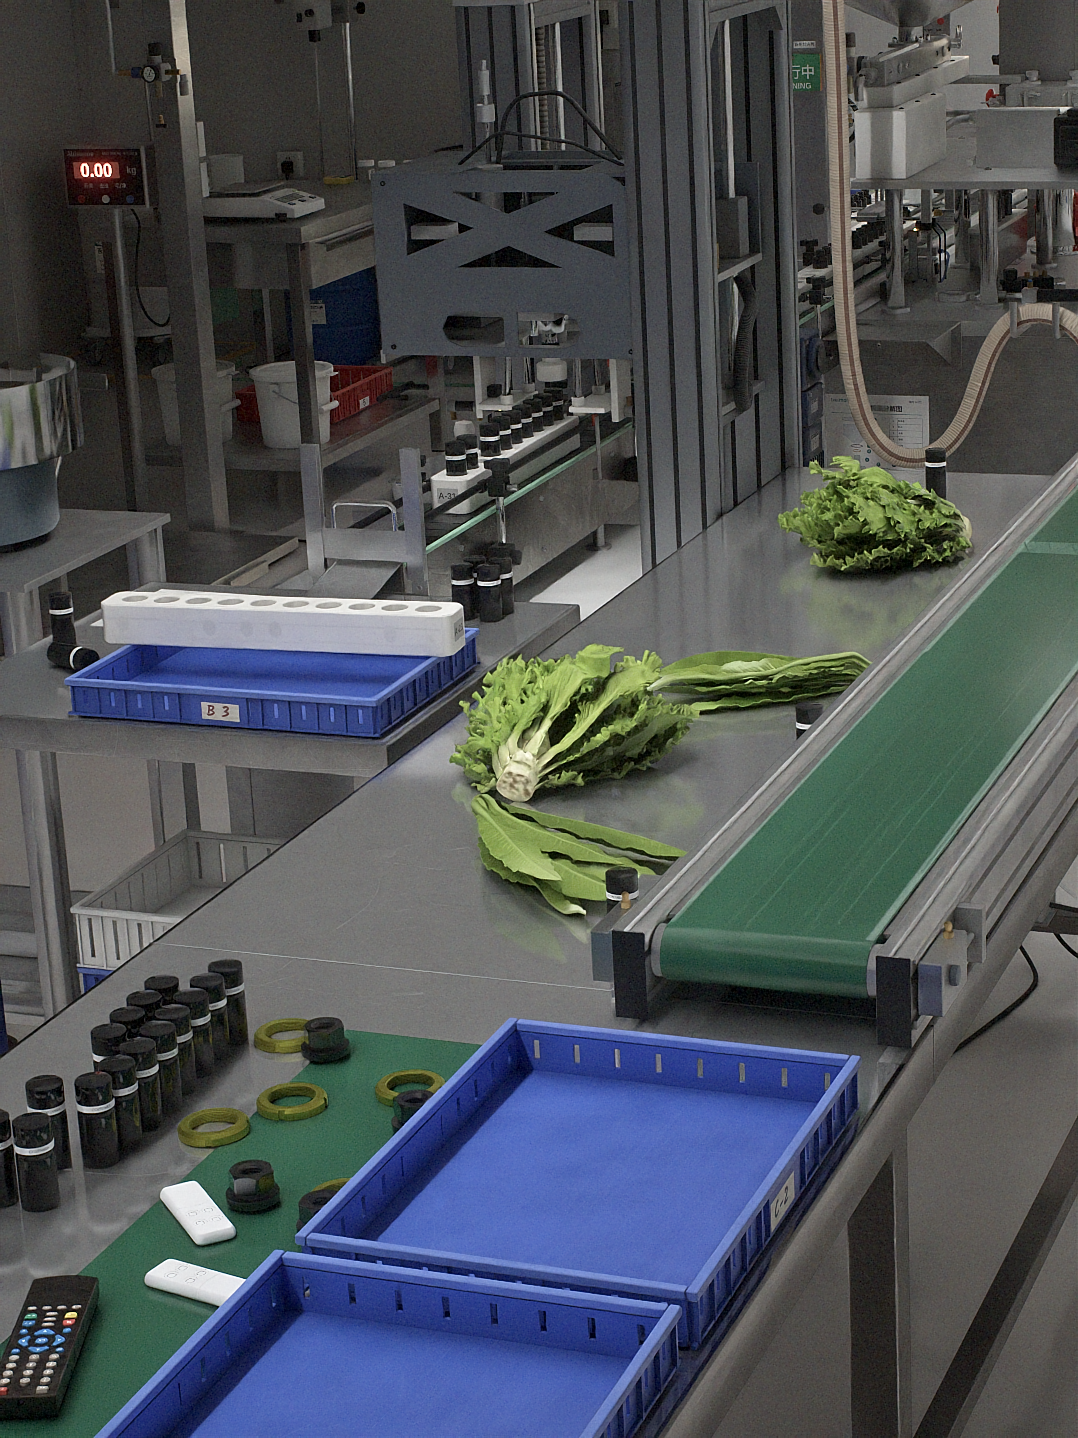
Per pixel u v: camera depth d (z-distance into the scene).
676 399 4.263
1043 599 3.448
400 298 4.464
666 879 2.630
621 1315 1.986
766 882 2.616
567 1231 2.174
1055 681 3.140
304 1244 2.101
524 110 4.746
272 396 7.768
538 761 3.110
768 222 4.532
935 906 2.535
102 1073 2.332
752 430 4.640
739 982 2.504
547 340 4.526
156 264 7.717
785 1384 3.548
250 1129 2.383
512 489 4.207
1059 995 4.618
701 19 4.092
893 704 3.092
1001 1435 3.415
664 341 4.244
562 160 4.507
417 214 4.572
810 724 3.144
